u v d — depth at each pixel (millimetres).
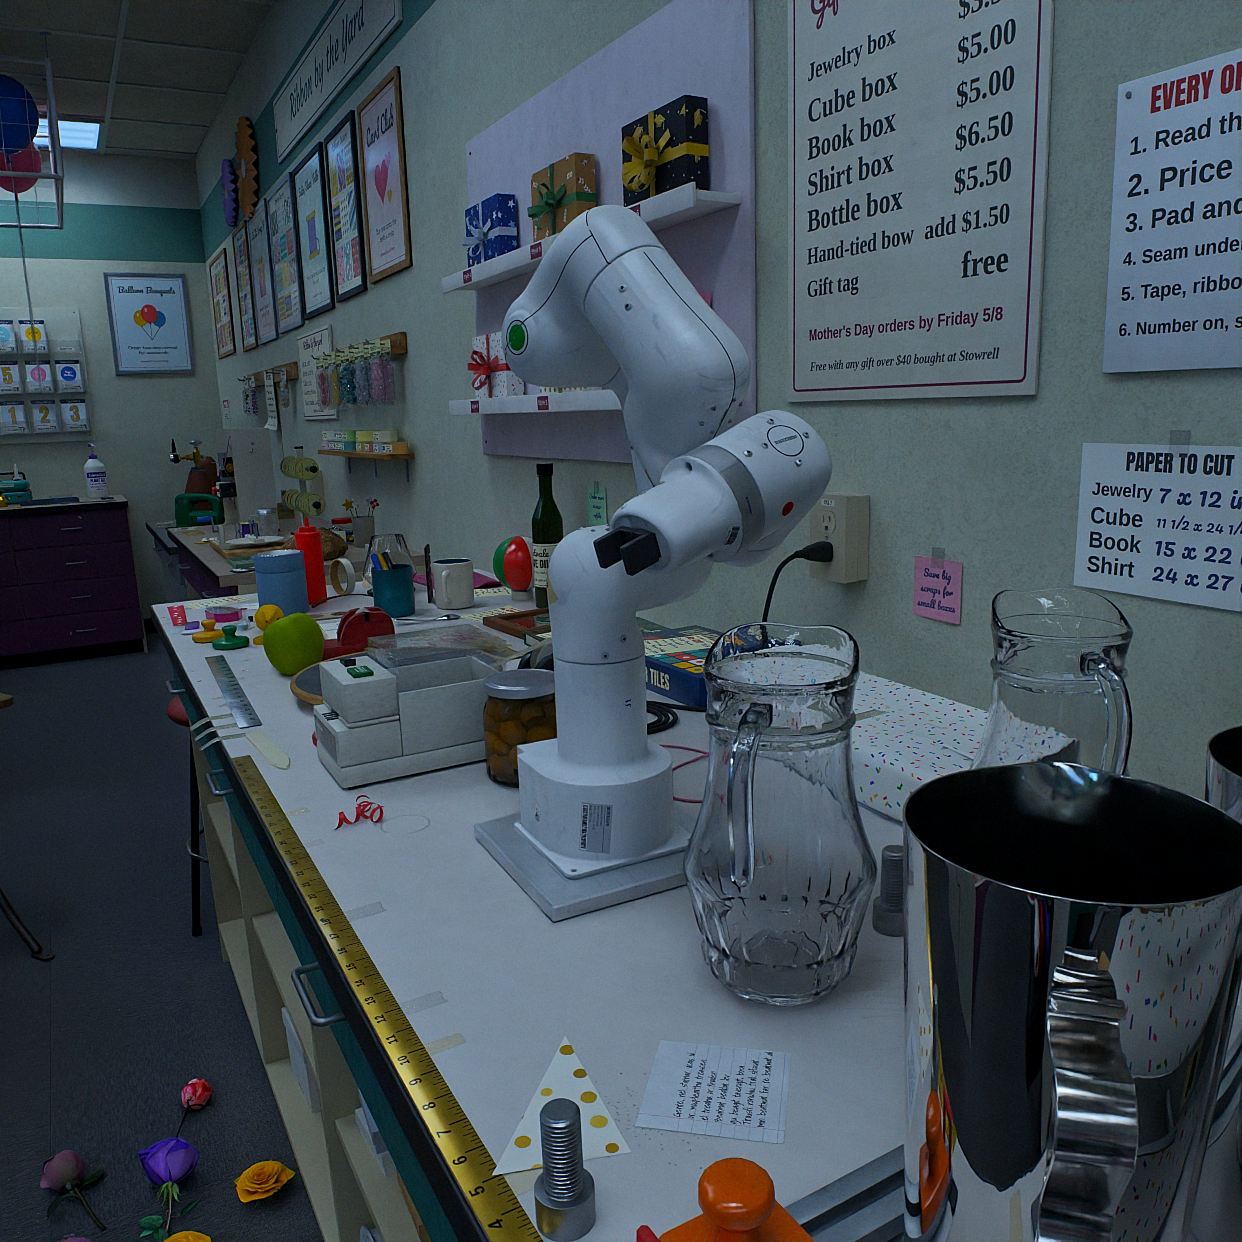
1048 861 422
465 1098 573
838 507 1283
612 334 724
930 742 982
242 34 3995
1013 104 1013
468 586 2038
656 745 908
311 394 3924
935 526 1199
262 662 1635
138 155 5726
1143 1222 332
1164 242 896
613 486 1889
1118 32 910
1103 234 955
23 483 5506
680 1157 522
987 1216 347
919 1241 383
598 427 1884
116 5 3641
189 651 1730
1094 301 974
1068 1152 273
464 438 2542
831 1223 466
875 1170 486
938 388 1156
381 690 1054
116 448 5973
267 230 4281
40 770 3790
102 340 5829
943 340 1140
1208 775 424
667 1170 514
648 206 1475
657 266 715
